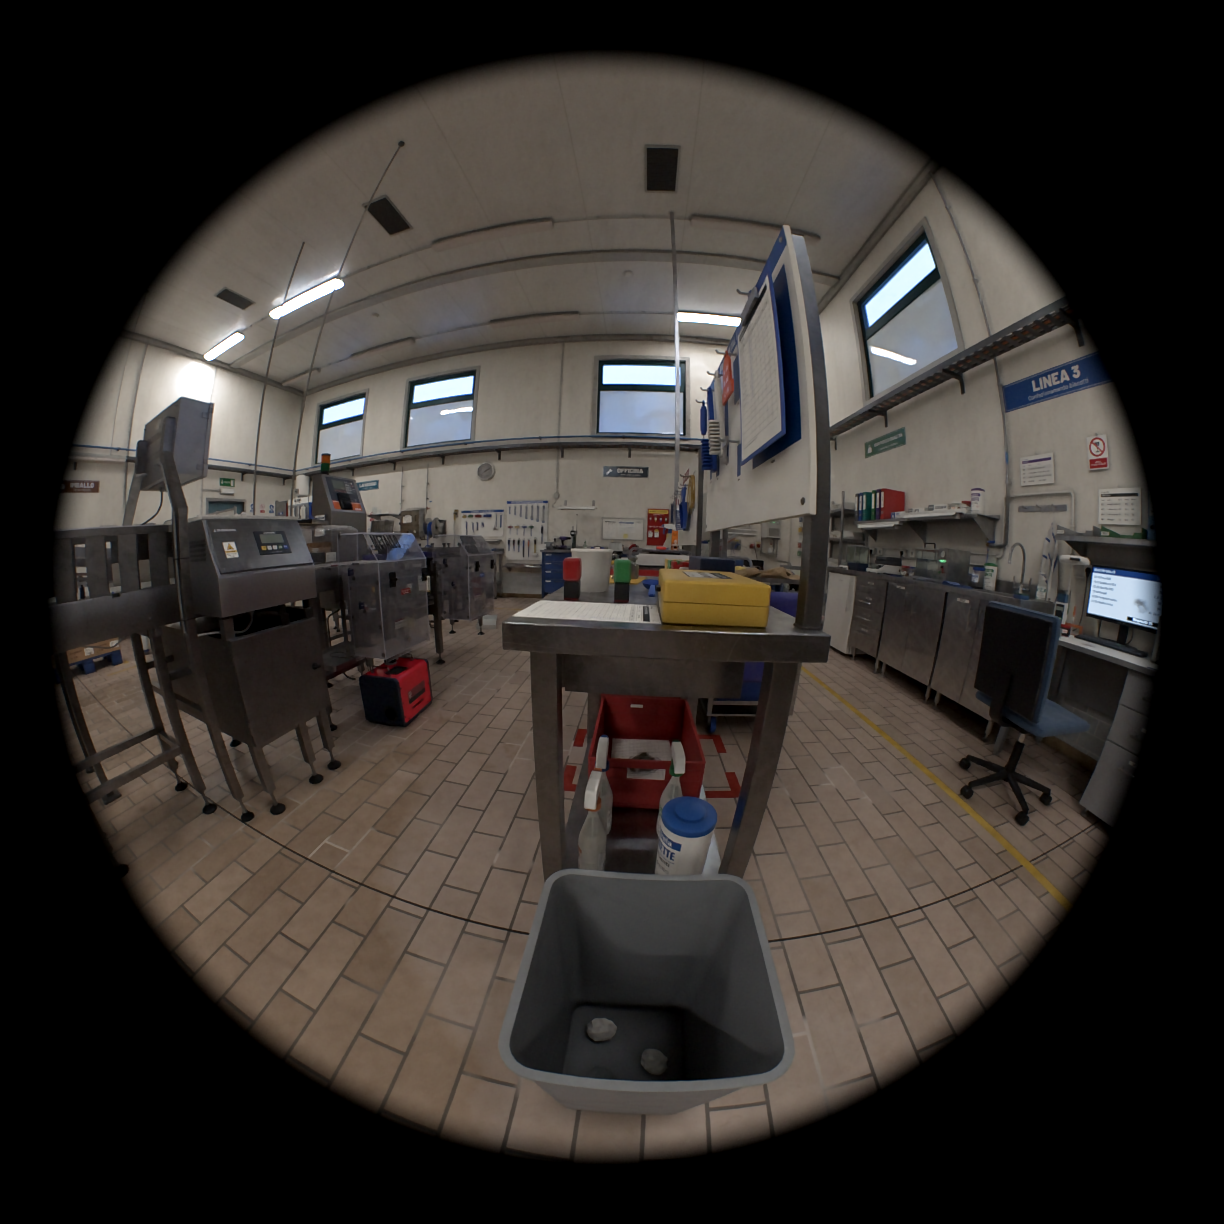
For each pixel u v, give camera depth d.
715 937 0.452
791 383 0.442
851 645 3.200
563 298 4.419
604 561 0.776
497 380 5.905
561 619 0.493
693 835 0.581
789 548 5.977
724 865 0.564
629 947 0.480
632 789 0.885
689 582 0.469
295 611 1.178
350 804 1.107
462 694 2.280
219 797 0.882
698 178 2.046
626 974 0.495
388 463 6.357
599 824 0.658
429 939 0.652
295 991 0.373
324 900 0.667
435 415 6.190
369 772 1.332
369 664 2.382
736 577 0.564
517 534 6.357
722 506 0.927
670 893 0.453
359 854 0.883
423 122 1.183
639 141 1.654
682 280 3.857
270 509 6.006
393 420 6.192
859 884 0.790
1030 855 0.595
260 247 1.891
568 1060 0.388
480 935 0.698
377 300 3.730
